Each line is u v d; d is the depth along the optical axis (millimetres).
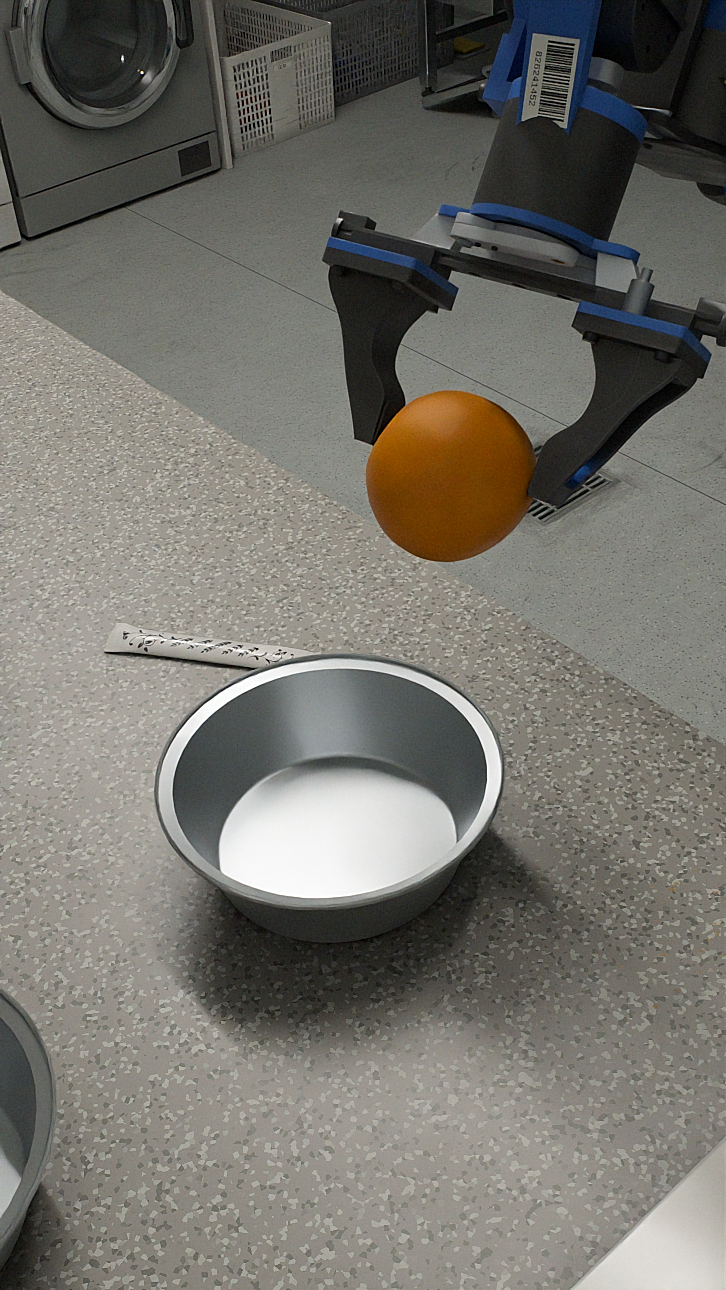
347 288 559
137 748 682
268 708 646
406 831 625
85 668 732
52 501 858
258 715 645
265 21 3959
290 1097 528
